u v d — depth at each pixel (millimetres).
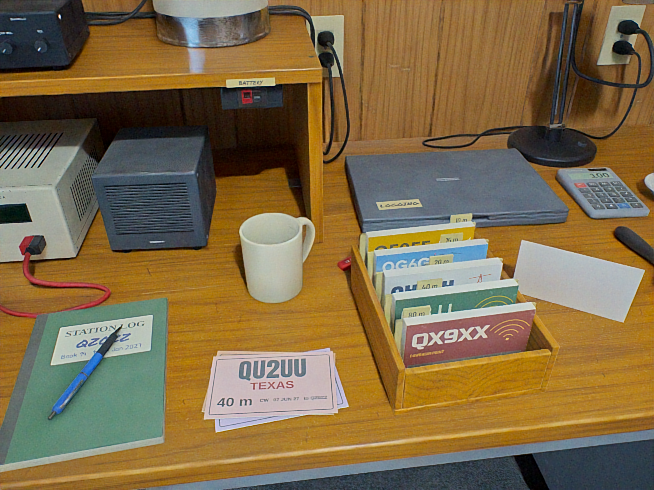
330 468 632
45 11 641
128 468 536
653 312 717
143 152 808
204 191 825
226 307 730
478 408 593
